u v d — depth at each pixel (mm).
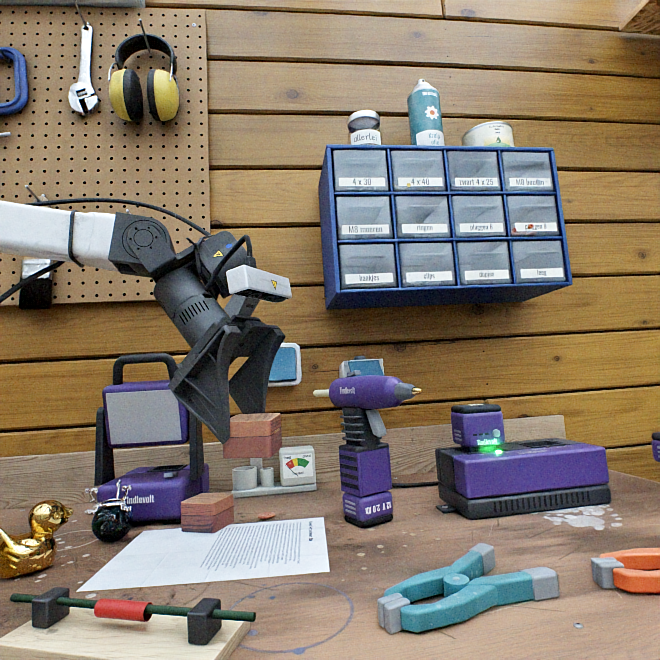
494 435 613
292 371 805
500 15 1033
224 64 930
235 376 534
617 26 1073
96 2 879
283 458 762
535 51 1032
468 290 775
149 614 327
